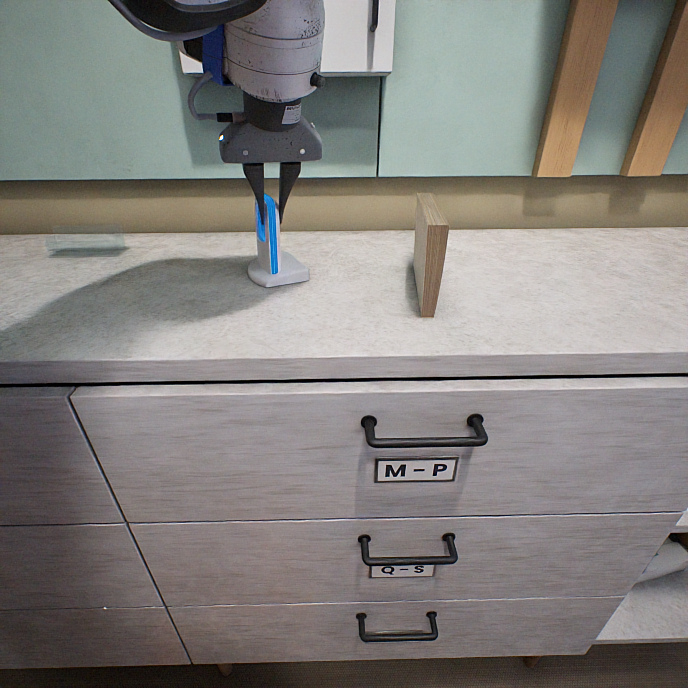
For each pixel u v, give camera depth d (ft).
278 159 1.417
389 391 1.272
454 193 2.452
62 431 1.332
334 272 1.905
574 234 2.439
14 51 1.989
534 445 1.408
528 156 2.285
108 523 1.602
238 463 1.427
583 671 2.958
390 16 1.744
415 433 1.367
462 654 2.273
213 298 1.655
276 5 0.965
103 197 2.425
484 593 1.927
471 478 1.492
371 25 1.699
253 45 1.032
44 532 1.614
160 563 1.744
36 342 1.352
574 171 2.331
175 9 0.819
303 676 2.943
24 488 1.475
